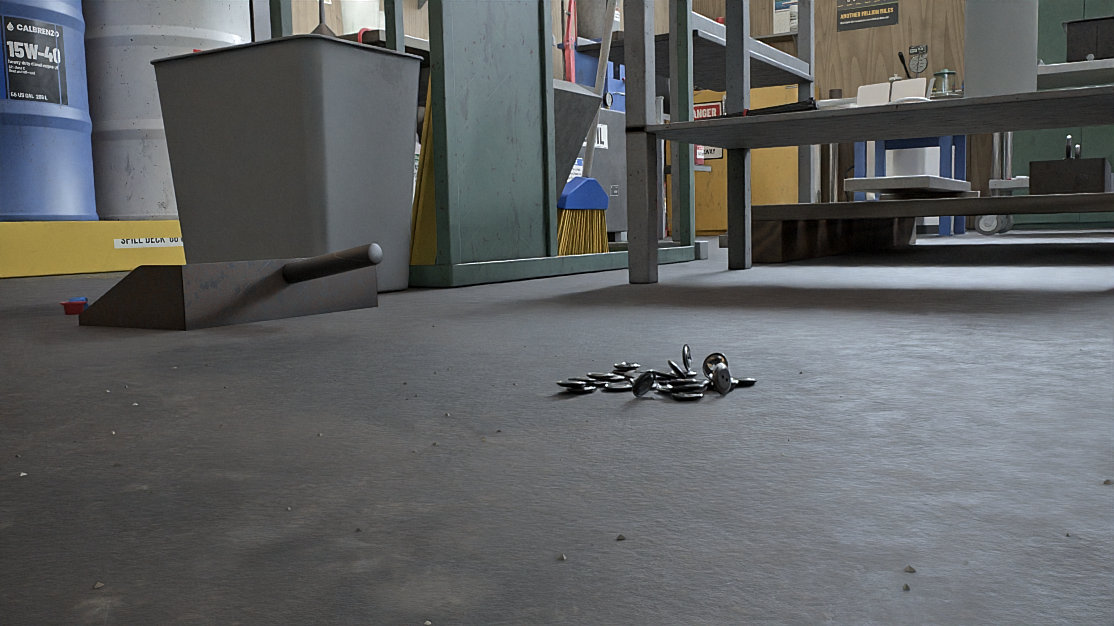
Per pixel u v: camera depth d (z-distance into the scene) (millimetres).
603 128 5406
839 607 245
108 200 3105
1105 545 286
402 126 1538
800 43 3524
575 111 2160
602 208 2527
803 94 3535
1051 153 6207
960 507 327
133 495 369
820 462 392
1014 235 4621
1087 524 305
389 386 613
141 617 251
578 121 2193
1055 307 1016
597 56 2852
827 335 822
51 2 2675
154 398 591
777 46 7542
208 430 489
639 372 620
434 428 480
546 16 1848
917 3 6985
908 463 387
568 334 882
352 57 1428
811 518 319
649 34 1579
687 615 243
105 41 3042
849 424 463
